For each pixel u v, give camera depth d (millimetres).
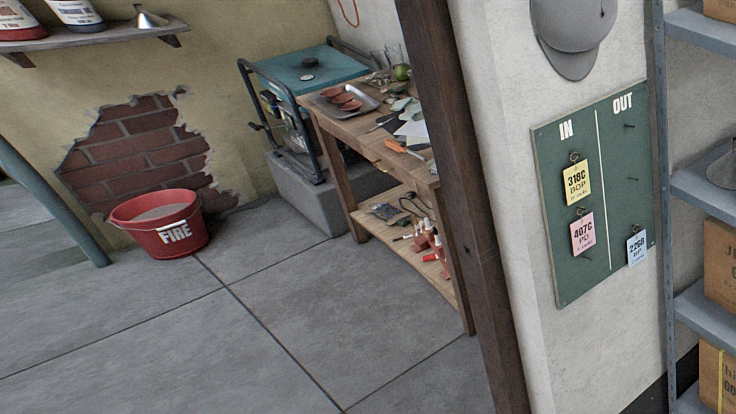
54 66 3039
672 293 1775
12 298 3162
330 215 3396
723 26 1365
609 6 1219
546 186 1357
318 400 2646
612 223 1558
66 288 3194
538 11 1185
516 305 1555
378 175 3517
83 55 3073
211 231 3506
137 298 3122
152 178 3374
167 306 3075
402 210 3349
